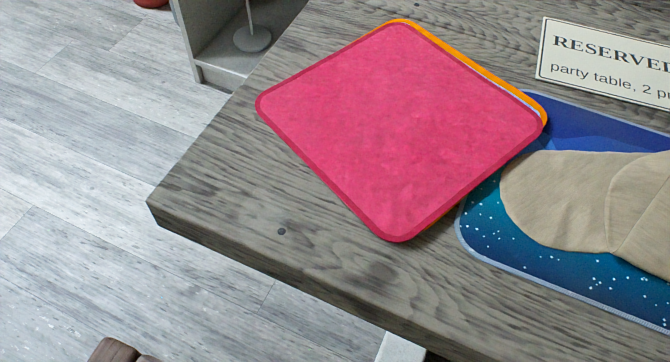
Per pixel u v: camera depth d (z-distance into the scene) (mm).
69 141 1371
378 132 417
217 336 1064
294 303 1111
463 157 402
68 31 1648
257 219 374
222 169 401
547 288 346
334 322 1087
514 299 341
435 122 425
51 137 1378
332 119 424
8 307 1088
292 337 1066
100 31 1650
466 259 358
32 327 1064
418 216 368
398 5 535
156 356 1036
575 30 513
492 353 319
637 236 360
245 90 454
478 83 454
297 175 399
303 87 447
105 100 1465
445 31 511
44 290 1114
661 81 471
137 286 1127
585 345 322
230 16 1536
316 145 407
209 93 1492
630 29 521
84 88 1493
